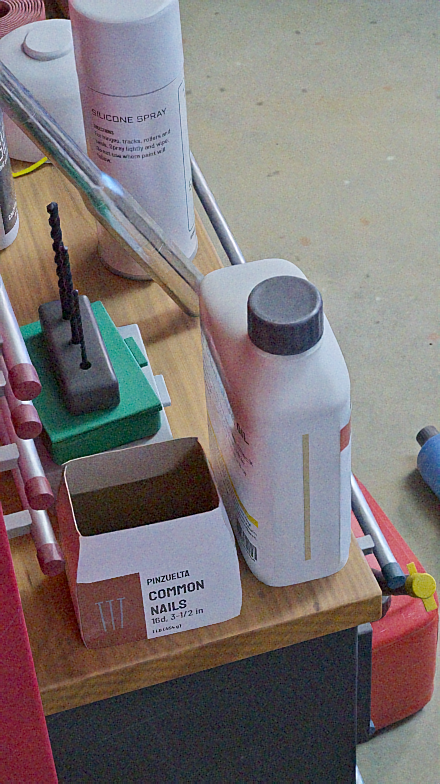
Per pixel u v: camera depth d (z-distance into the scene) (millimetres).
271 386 881
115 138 1090
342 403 889
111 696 972
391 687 1963
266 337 867
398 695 1981
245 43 2966
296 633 985
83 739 1004
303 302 869
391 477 2290
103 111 1079
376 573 1844
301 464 909
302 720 1059
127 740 1018
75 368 994
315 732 1072
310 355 877
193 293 1118
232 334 907
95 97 1075
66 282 976
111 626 953
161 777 1054
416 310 2503
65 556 945
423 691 2004
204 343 954
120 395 1009
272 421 883
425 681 1993
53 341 1011
